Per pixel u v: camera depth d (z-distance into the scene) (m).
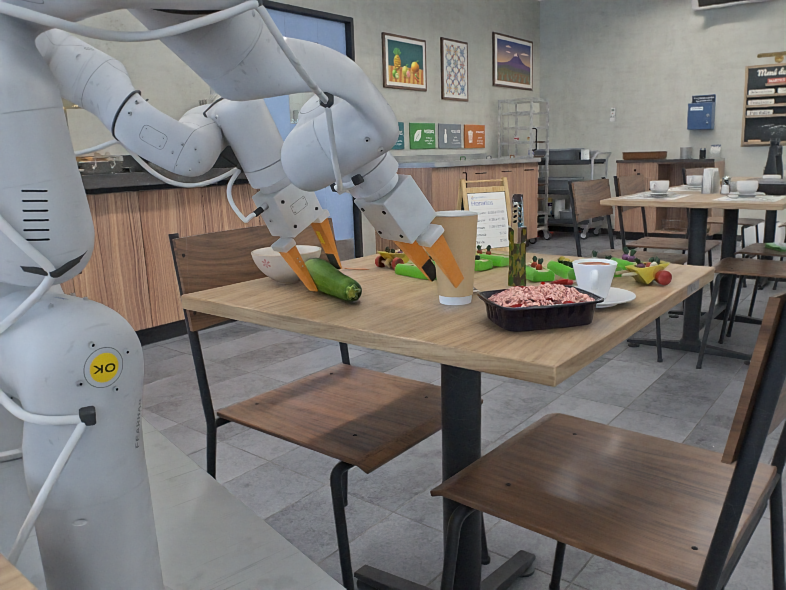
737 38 6.319
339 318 0.910
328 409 1.371
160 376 3.005
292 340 3.538
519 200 1.060
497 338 0.785
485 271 1.235
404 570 1.530
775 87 6.183
